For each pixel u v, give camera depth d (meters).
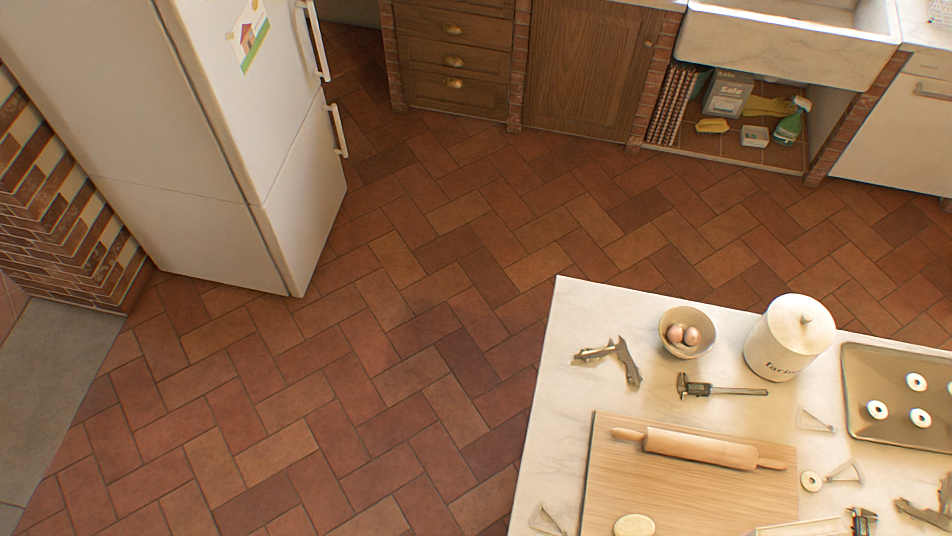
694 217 3.116
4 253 2.474
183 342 2.722
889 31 2.473
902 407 1.709
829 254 3.035
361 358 2.710
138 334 2.734
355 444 2.529
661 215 3.117
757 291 2.921
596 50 2.797
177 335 2.740
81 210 2.367
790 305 1.629
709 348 1.728
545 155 3.282
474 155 3.270
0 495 2.390
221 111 1.863
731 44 2.591
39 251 2.385
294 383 2.649
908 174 3.016
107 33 1.679
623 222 3.091
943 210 3.166
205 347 2.714
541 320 2.823
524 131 3.359
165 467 2.463
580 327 1.804
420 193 3.143
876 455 1.644
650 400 1.703
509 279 2.920
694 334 1.745
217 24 1.751
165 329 2.749
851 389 1.731
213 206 2.301
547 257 2.982
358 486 2.450
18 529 2.334
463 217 3.079
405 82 3.183
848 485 1.605
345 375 2.670
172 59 1.713
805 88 3.436
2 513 2.359
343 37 3.677
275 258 2.533
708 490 1.573
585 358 1.749
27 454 2.470
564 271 2.946
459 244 3.003
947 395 1.729
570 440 1.645
